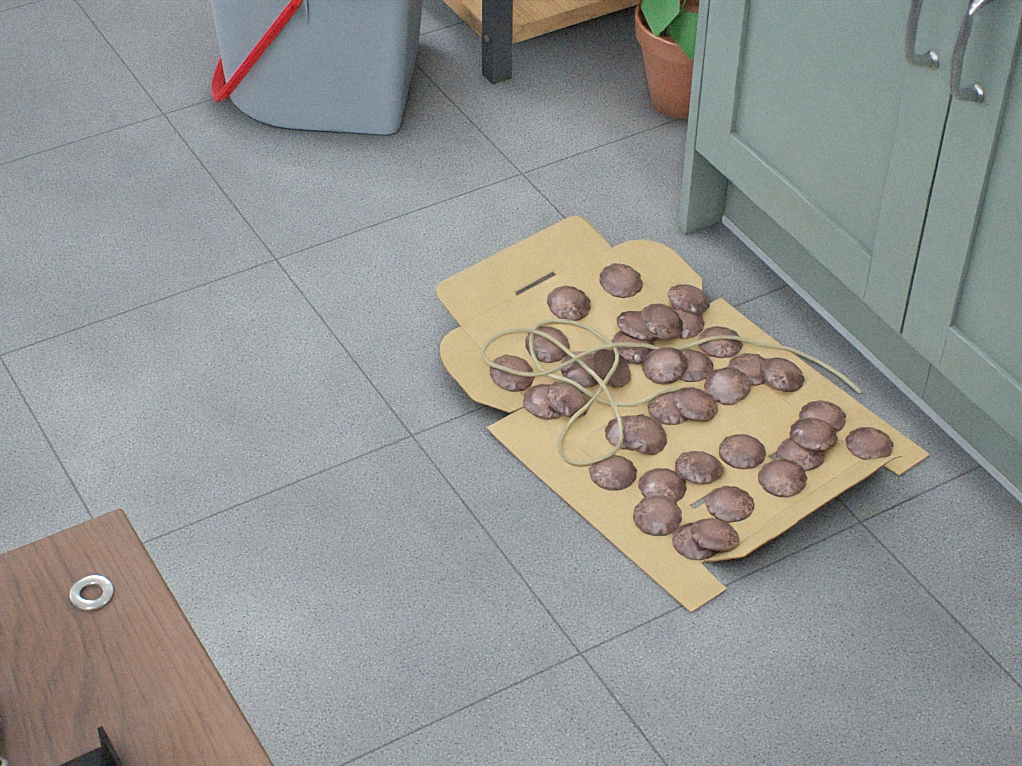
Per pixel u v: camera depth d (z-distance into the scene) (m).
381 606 2.130
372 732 2.002
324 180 2.712
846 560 2.189
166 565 2.171
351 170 2.730
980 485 2.281
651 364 2.407
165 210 2.656
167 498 2.248
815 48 2.211
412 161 2.748
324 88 2.739
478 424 2.347
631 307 2.488
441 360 2.371
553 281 2.495
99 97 2.858
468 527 2.220
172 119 2.818
